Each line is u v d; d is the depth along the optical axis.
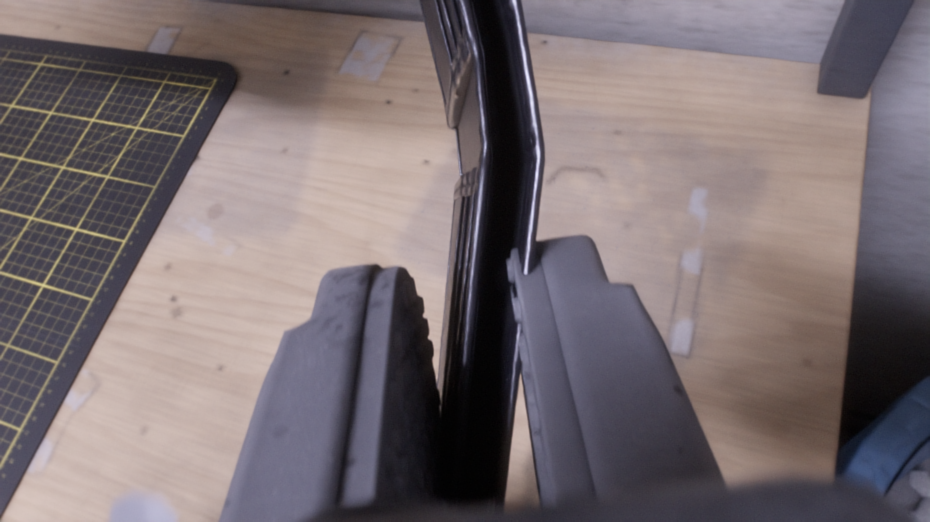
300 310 0.460
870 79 0.428
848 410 1.104
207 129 0.550
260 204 0.508
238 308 0.471
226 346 0.459
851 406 1.087
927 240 0.632
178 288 0.488
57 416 0.461
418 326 0.095
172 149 0.548
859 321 0.820
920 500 0.499
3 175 0.575
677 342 0.400
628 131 0.472
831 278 0.398
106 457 0.440
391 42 0.556
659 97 0.480
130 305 0.490
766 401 0.375
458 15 0.090
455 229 0.127
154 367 0.463
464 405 0.083
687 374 0.390
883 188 0.587
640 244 0.432
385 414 0.063
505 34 0.087
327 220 0.489
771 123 0.453
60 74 0.620
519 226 0.087
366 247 0.472
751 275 0.409
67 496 0.433
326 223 0.488
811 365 0.379
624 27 0.517
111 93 0.594
